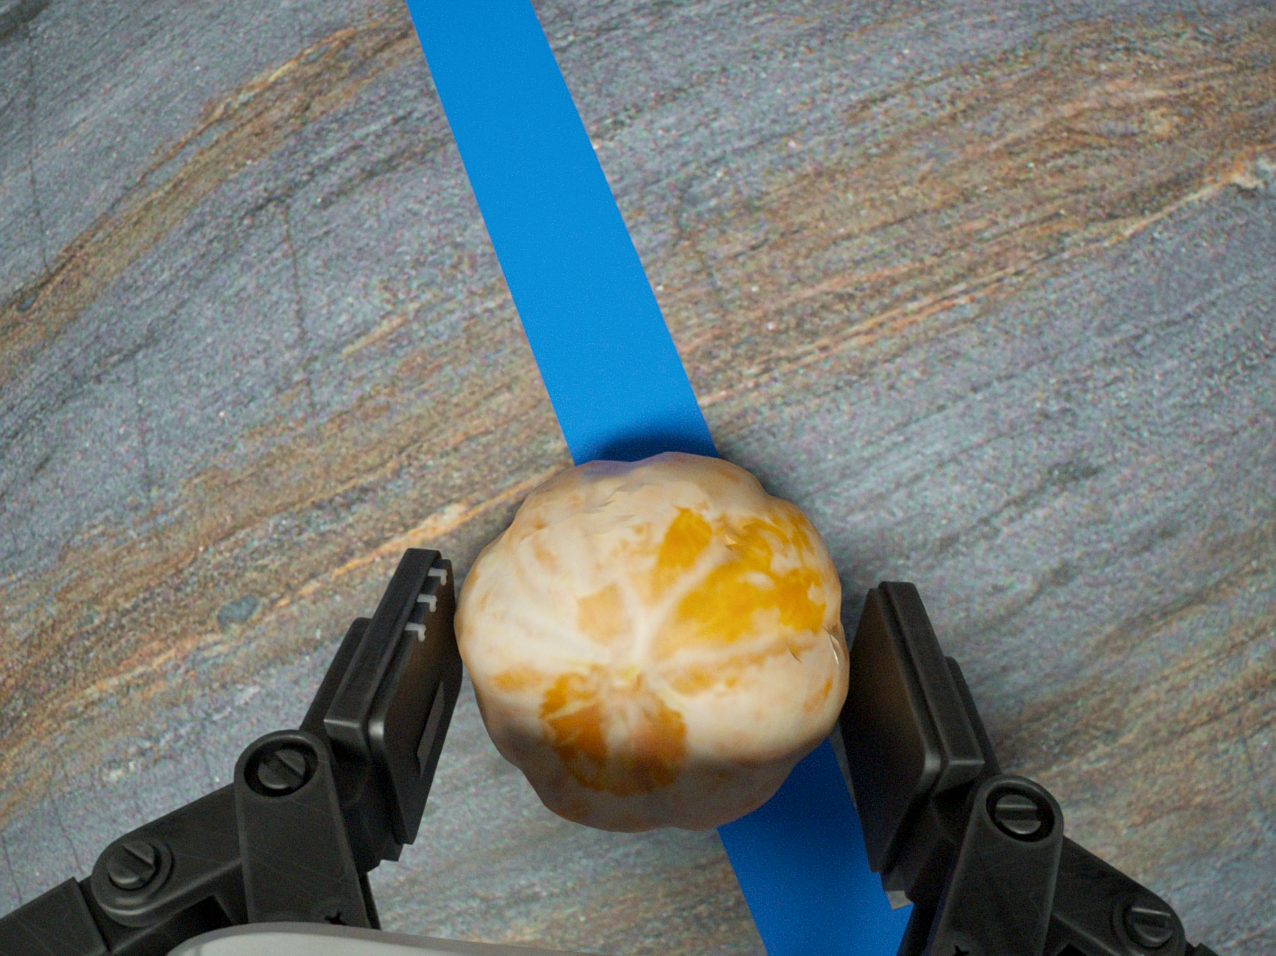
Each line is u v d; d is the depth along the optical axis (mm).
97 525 178
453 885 163
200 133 181
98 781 176
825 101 163
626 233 166
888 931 152
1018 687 152
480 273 169
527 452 166
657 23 168
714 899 157
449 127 172
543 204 168
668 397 163
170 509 176
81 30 190
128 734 175
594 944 159
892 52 161
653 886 158
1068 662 151
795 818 156
